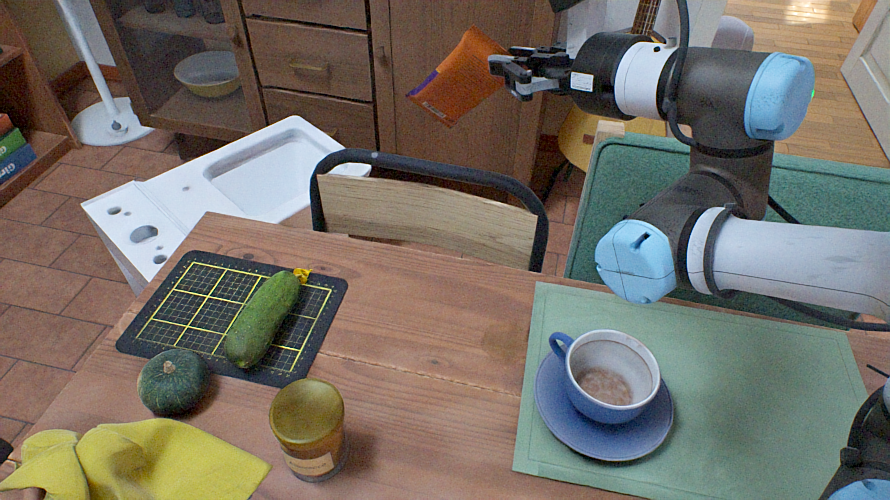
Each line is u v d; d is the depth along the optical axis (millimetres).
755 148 461
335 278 802
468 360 719
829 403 689
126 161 2163
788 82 417
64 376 1533
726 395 691
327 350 723
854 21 3159
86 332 1630
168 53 2086
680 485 615
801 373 718
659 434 633
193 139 2271
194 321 744
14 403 1476
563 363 698
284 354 714
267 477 611
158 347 716
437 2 1507
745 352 737
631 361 668
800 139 2405
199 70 2188
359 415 663
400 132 1817
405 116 1771
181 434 627
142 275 1265
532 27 1490
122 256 1342
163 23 1821
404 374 702
